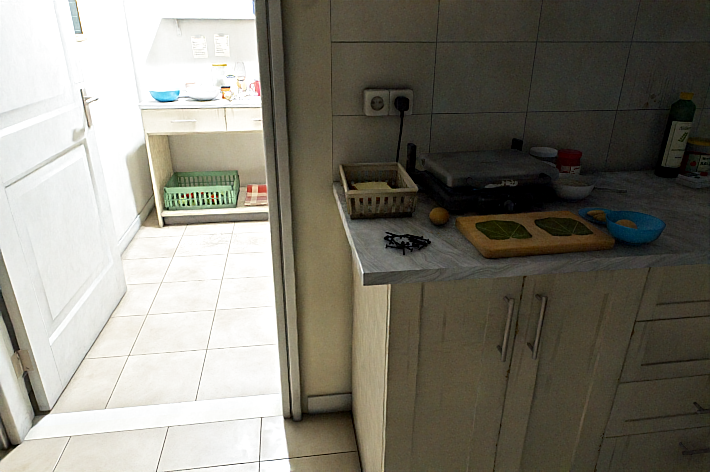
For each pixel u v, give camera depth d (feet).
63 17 6.823
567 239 3.529
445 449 4.095
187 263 9.858
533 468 4.339
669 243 3.651
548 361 3.870
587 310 3.722
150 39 11.618
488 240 3.506
